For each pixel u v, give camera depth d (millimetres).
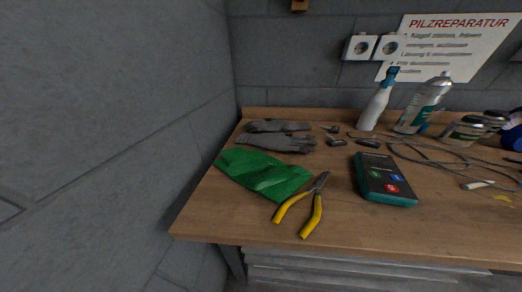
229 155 390
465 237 238
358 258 320
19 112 117
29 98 121
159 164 263
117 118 188
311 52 553
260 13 496
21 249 123
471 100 612
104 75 171
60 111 139
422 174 366
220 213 274
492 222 260
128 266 220
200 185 333
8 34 109
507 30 469
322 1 466
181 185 332
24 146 120
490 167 389
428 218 266
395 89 609
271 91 656
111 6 172
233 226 253
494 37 482
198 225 254
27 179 123
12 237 118
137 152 219
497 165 397
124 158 201
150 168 245
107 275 191
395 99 634
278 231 246
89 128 161
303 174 349
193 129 361
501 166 393
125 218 209
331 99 656
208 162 458
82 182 159
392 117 637
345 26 499
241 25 520
